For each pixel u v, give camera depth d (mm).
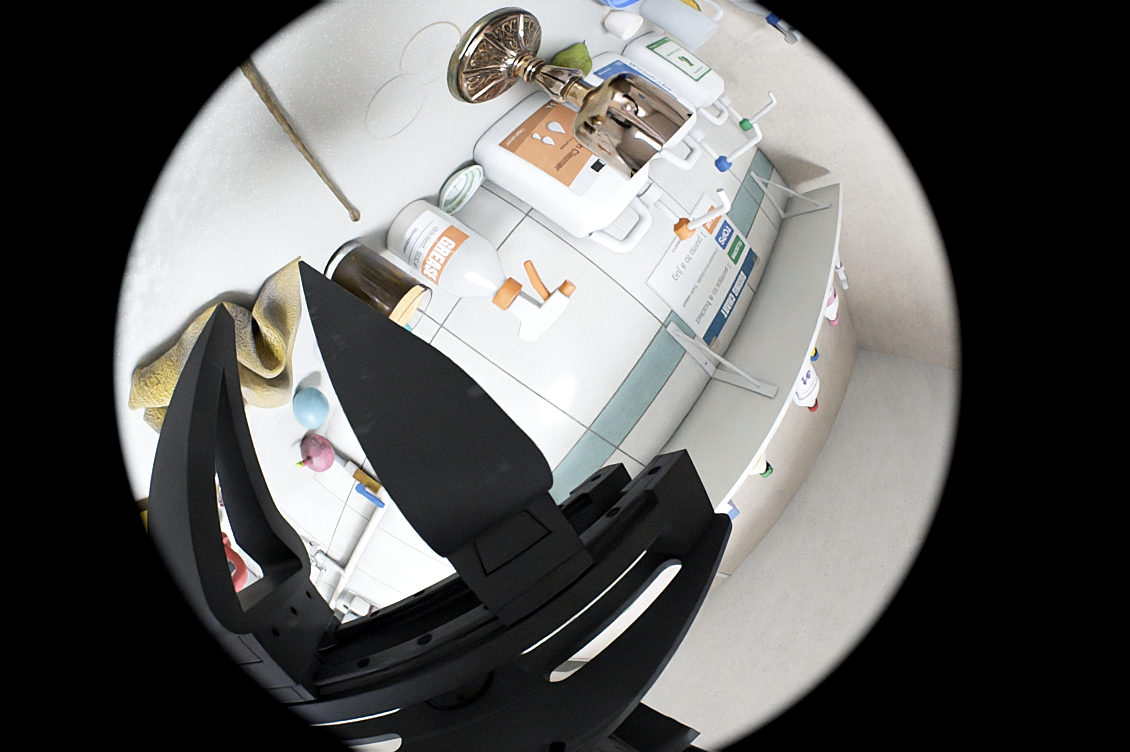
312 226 169
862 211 302
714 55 275
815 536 526
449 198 377
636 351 535
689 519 53
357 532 540
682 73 296
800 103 220
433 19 72
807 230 415
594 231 392
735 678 328
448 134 244
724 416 468
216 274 89
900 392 388
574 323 514
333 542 539
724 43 214
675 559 51
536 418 535
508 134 303
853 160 211
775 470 675
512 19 103
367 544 548
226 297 109
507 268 486
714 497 377
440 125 217
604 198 334
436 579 585
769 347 437
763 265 540
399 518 542
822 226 362
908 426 305
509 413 528
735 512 479
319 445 384
